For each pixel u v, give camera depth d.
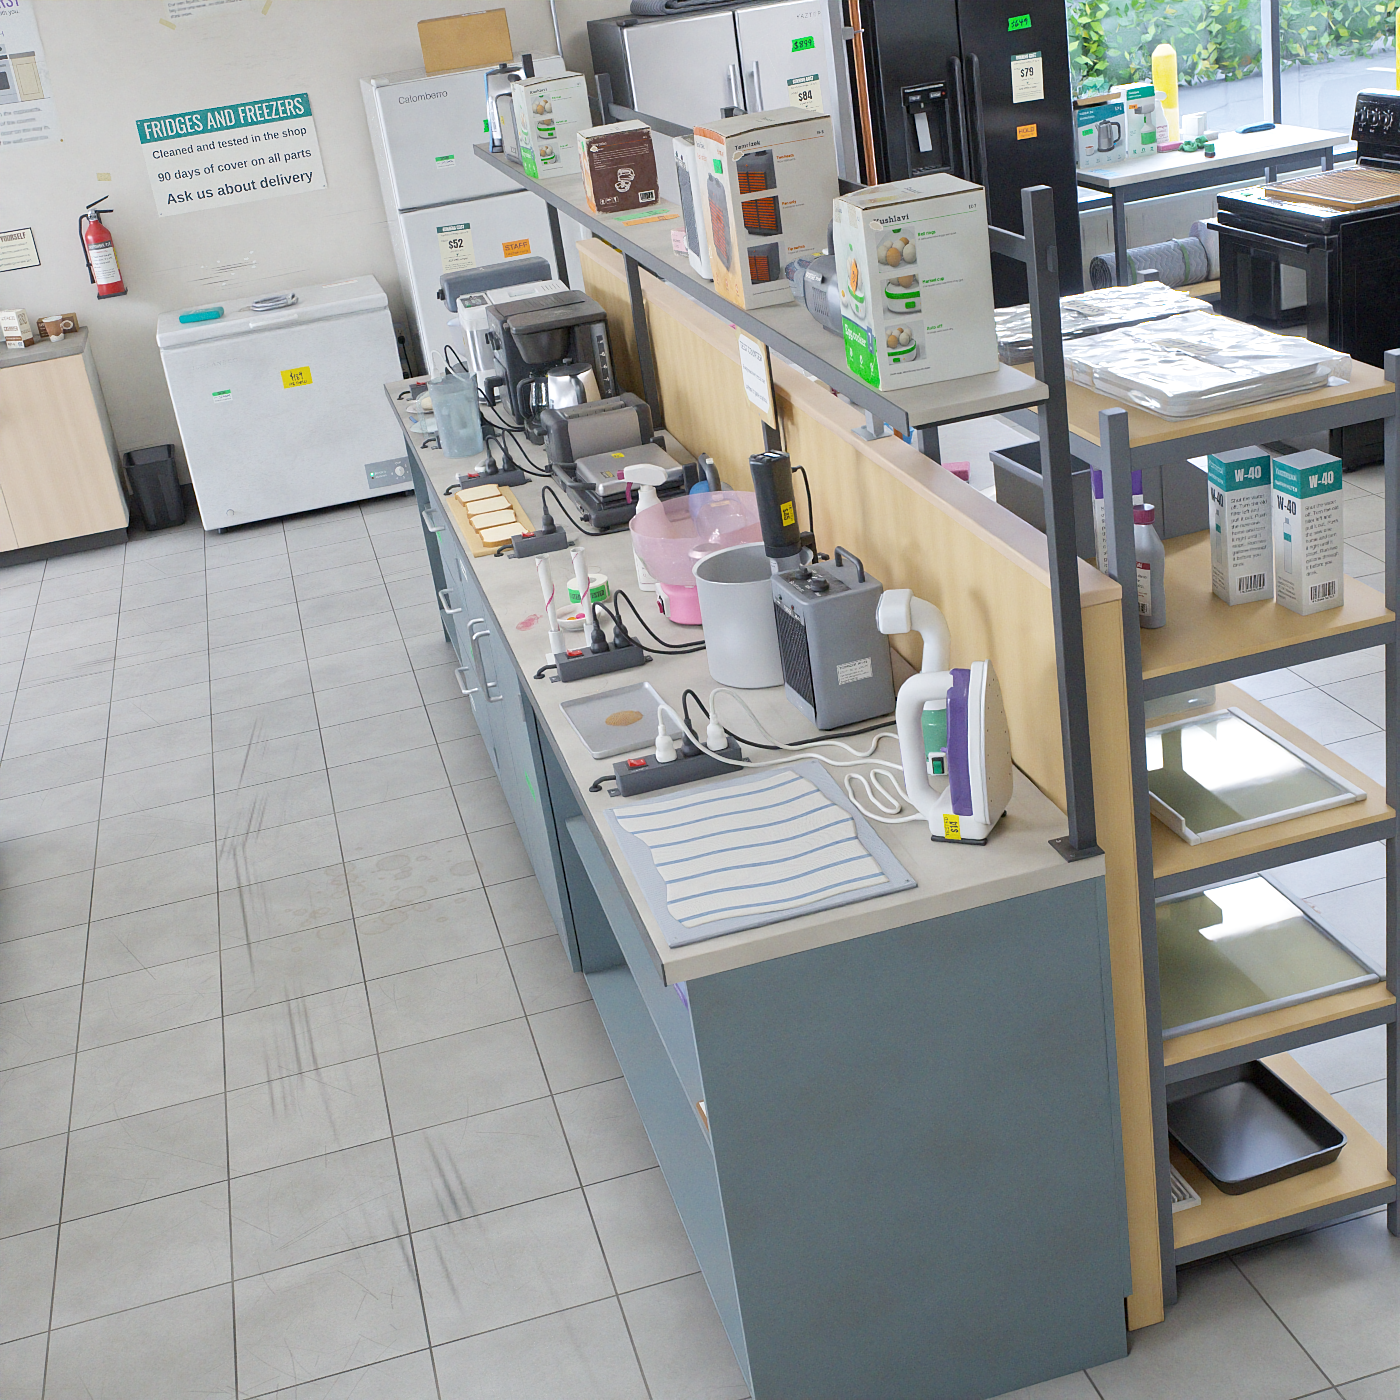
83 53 7.961
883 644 3.208
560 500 4.727
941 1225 2.891
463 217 7.785
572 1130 3.853
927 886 2.711
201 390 7.929
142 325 8.388
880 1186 2.838
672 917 2.714
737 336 4.011
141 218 8.236
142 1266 3.642
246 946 4.759
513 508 4.670
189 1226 3.737
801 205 3.107
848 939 2.677
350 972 4.567
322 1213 3.716
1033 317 2.461
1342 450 6.838
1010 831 2.827
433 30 7.810
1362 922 4.154
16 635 7.306
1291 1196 3.190
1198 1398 2.974
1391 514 2.760
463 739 5.774
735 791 3.058
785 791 3.033
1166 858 2.894
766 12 7.752
